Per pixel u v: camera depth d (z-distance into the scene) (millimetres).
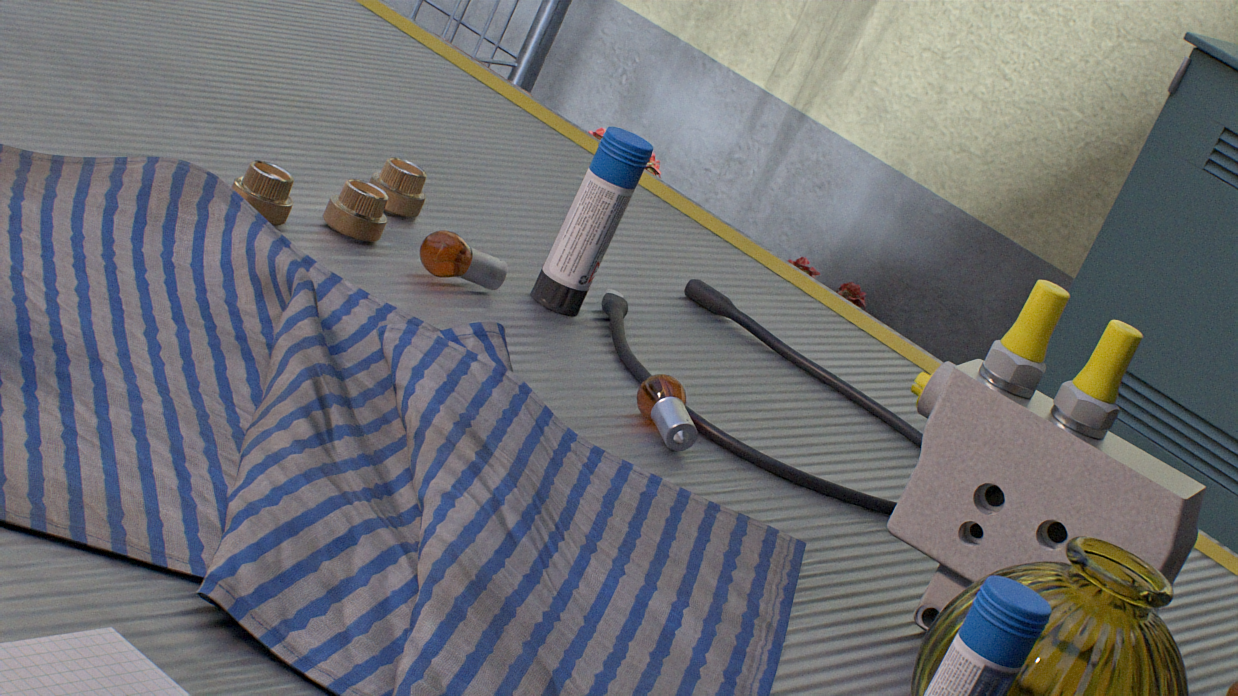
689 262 1487
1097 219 3641
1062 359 3362
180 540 871
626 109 4099
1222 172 3239
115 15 1449
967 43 3757
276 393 990
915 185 3805
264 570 855
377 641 864
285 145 1357
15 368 941
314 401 984
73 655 770
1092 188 3645
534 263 1354
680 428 1171
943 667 898
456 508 956
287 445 940
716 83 4003
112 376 973
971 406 1067
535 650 893
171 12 1506
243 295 1106
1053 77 3679
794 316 1477
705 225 1579
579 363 1235
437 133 1511
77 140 1219
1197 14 3553
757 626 1026
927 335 3795
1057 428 1052
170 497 899
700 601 1024
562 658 906
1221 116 3235
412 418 1037
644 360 1283
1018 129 3711
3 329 969
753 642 1009
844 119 3875
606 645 945
